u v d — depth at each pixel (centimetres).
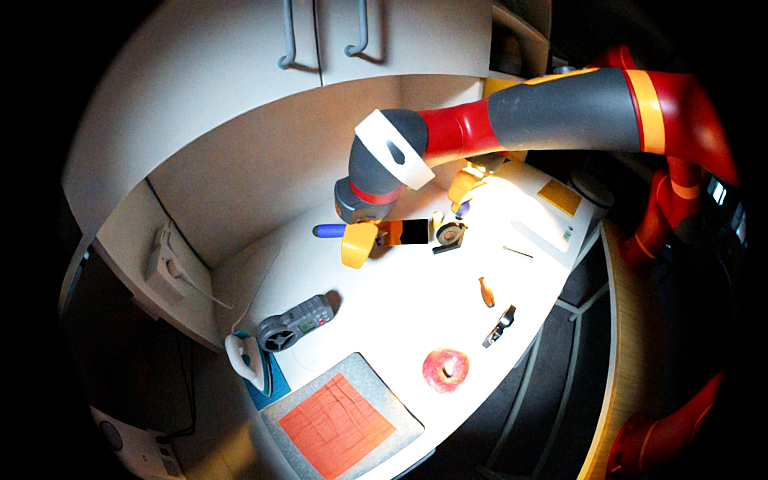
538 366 95.9
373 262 52.9
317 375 35.6
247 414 28.3
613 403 23.5
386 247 55.9
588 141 14.1
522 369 96.3
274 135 44.6
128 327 28.3
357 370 35.5
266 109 38.7
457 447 73.5
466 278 49.3
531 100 16.2
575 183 95.6
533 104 16.2
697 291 80.6
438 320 42.9
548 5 27.2
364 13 13.9
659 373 21.7
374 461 24.6
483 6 21.7
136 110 5.8
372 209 32.5
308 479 20.9
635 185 192.6
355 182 27.6
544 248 54.7
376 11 16.6
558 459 56.3
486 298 43.4
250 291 47.4
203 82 11.1
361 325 42.6
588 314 111.6
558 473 49.8
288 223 63.4
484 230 59.4
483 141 26.1
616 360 30.8
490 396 89.3
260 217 55.7
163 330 36.4
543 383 88.9
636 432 13.3
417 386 34.5
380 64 23.7
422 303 45.6
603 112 10.2
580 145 15.5
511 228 59.9
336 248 56.1
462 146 27.6
